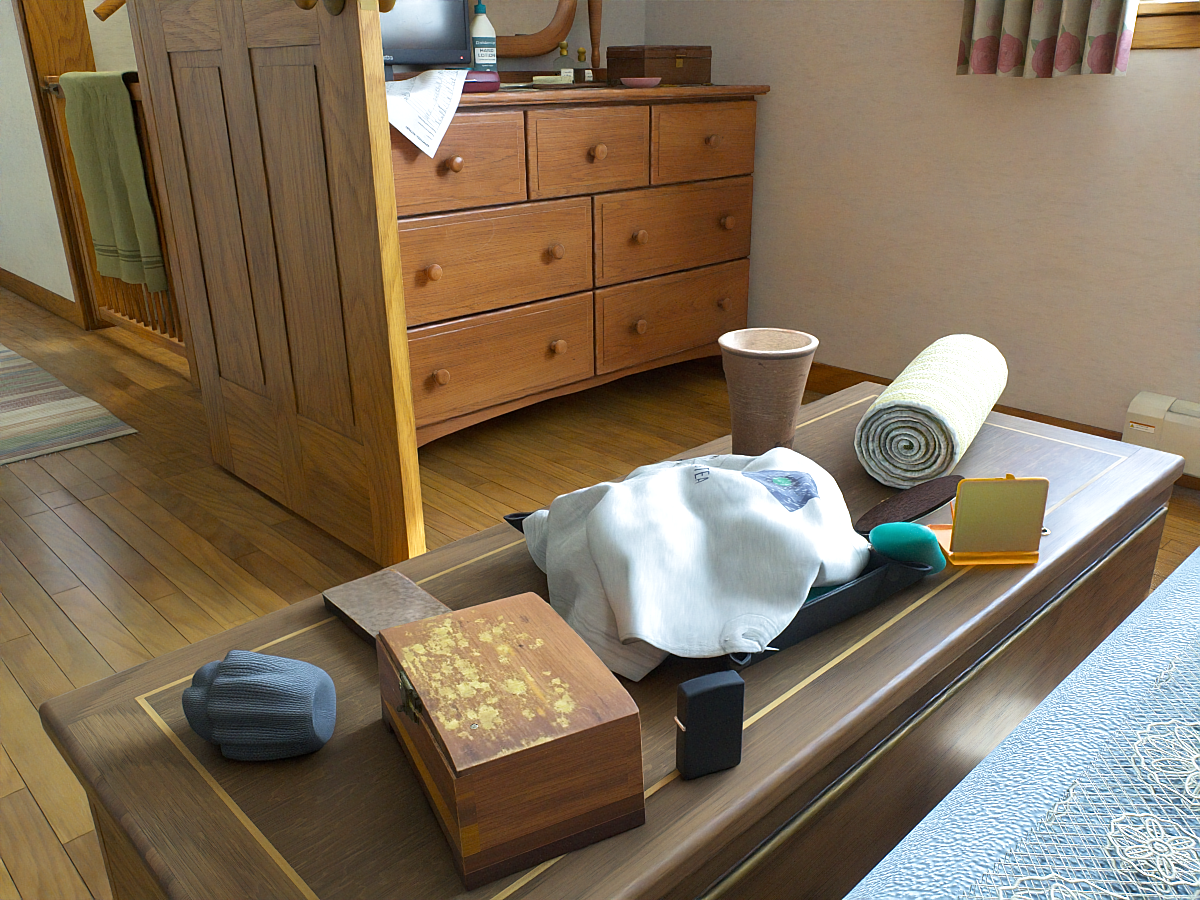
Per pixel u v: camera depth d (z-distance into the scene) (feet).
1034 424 3.440
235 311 6.315
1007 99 7.007
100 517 6.515
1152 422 6.659
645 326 7.895
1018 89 6.934
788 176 8.510
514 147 6.664
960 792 1.031
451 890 1.509
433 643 1.751
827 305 8.568
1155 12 6.100
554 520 2.273
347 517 5.906
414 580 2.432
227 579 5.698
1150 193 6.500
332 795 1.710
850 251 8.260
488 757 1.474
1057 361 7.239
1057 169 6.885
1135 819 0.899
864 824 2.103
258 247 5.818
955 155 7.389
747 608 1.992
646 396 8.808
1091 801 0.925
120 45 10.723
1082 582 2.675
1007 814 0.926
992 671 2.420
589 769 1.559
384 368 5.112
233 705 1.748
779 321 8.991
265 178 5.528
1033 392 7.433
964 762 2.450
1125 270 6.736
